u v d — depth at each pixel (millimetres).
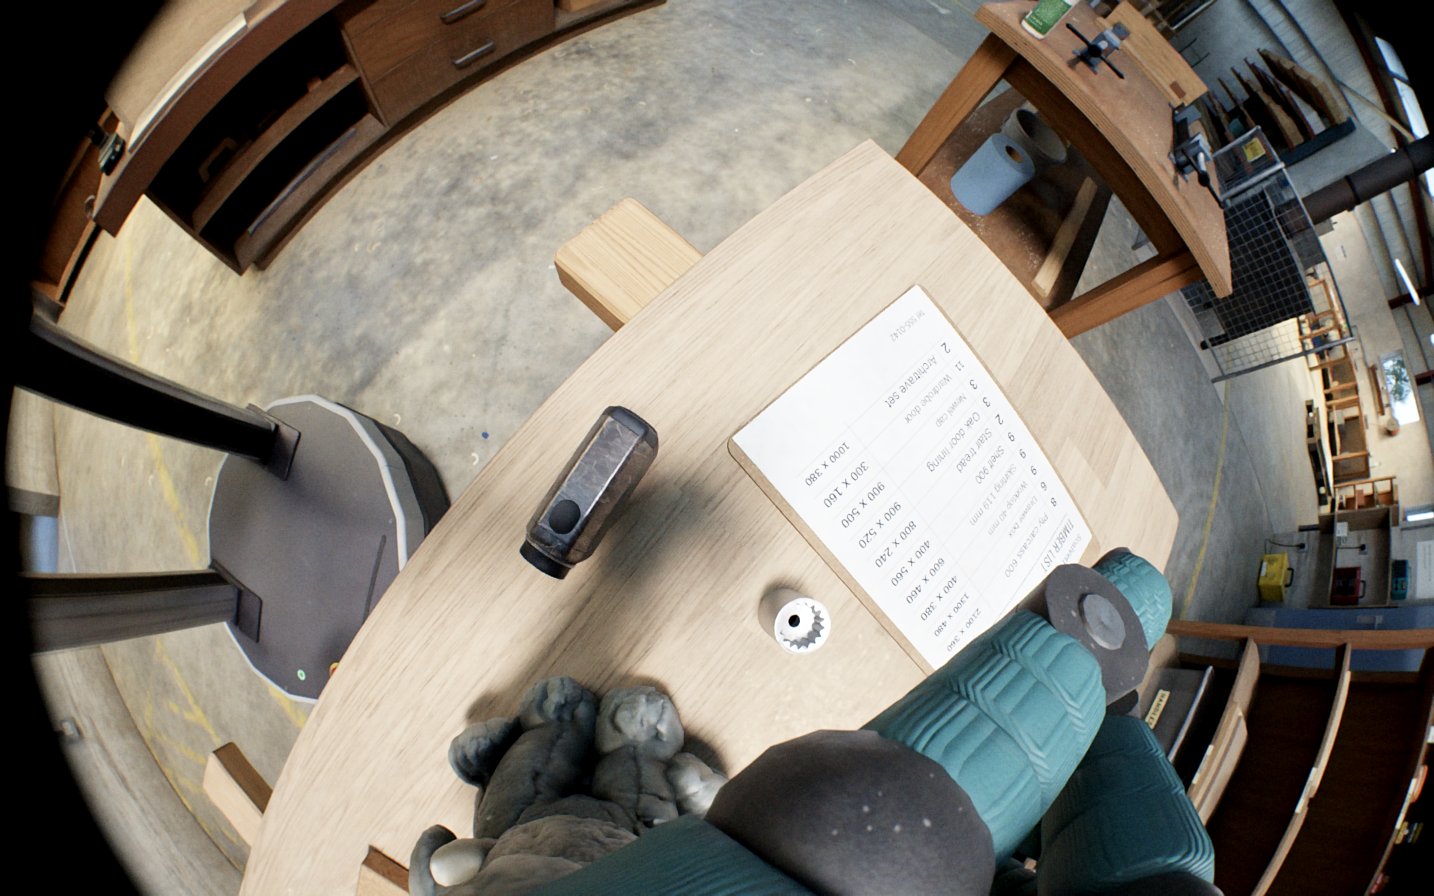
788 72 1255
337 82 527
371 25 451
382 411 827
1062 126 602
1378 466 2441
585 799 171
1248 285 1236
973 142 1121
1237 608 1645
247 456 476
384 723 209
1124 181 594
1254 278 1184
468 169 939
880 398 322
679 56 1158
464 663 233
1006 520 339
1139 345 1536
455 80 835
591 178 1025
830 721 286
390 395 836
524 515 257
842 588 301
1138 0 1851
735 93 1181
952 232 375
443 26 632
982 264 379
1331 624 1014
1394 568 714
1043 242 1121
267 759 565
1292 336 3101
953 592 317
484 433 888
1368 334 2971
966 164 972
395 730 210
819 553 297
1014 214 1104
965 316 362
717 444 293
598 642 258
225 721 528
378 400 826
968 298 366
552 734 204
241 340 700
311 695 500
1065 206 1203
